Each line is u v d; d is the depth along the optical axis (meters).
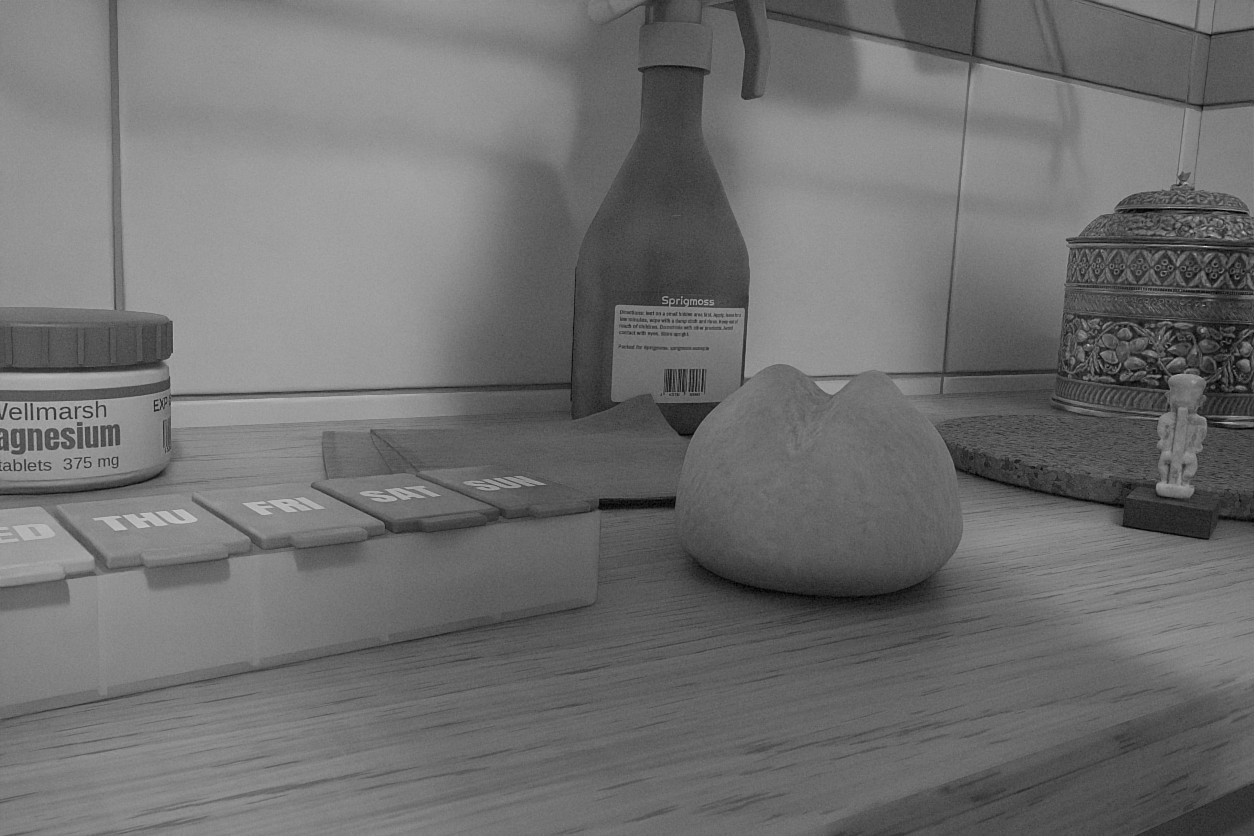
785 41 0.616
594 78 0.551
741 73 0.602
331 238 0.489
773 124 0.620
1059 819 0.190
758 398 0.270
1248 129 0.827
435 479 0.255
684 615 0.245
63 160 0.426
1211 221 0.609
